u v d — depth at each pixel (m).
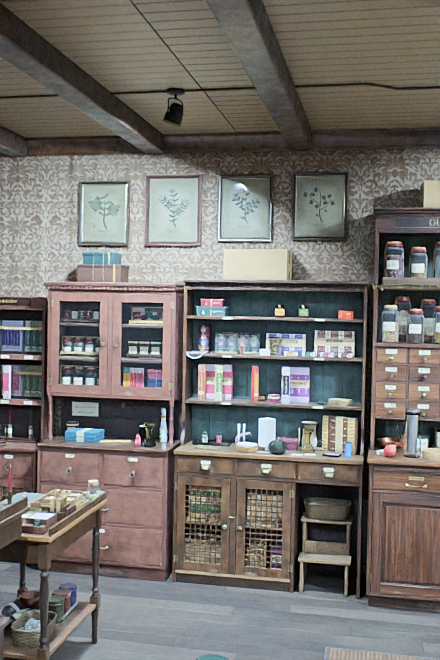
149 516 5.140
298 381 5.251
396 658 4.072
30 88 4.318
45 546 3.513
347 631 4.415
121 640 4.240
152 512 5.135
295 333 5.326
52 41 3.536
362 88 4.198
